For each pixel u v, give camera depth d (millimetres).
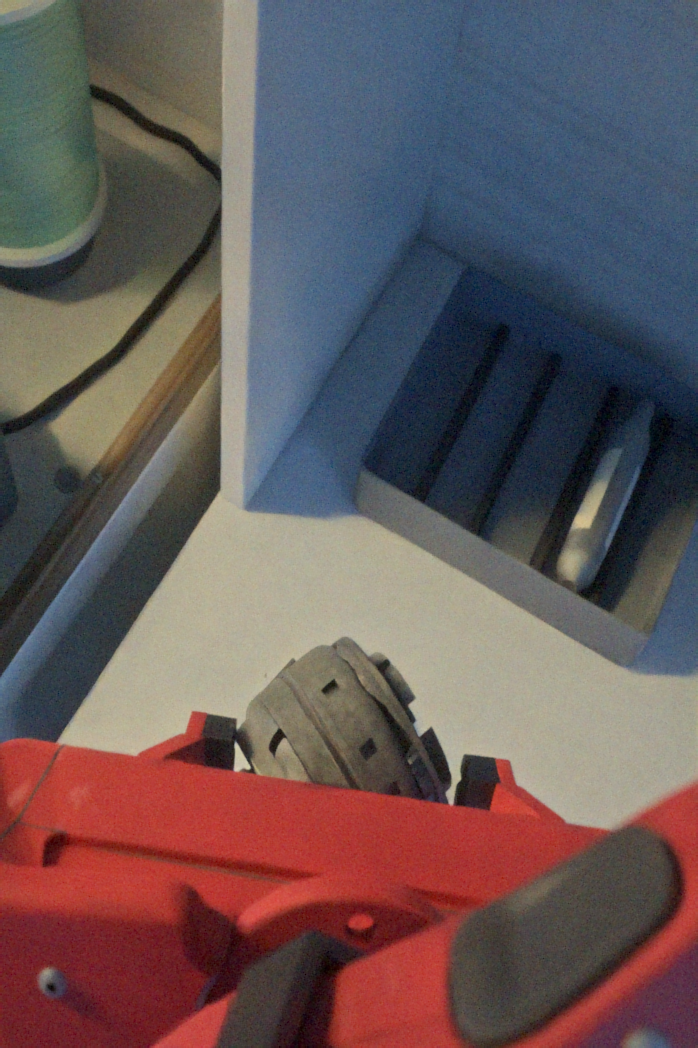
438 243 617
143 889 167
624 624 506
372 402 576
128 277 579
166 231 593
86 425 544
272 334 466
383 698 253
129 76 638
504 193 569
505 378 584
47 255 545
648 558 552
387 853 205
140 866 195
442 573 543
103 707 502
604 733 520
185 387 548
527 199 564
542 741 516
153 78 629
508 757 511
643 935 98
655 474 571
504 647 531
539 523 553
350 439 566
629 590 544
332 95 409
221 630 521
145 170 607
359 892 168
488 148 555
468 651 529
